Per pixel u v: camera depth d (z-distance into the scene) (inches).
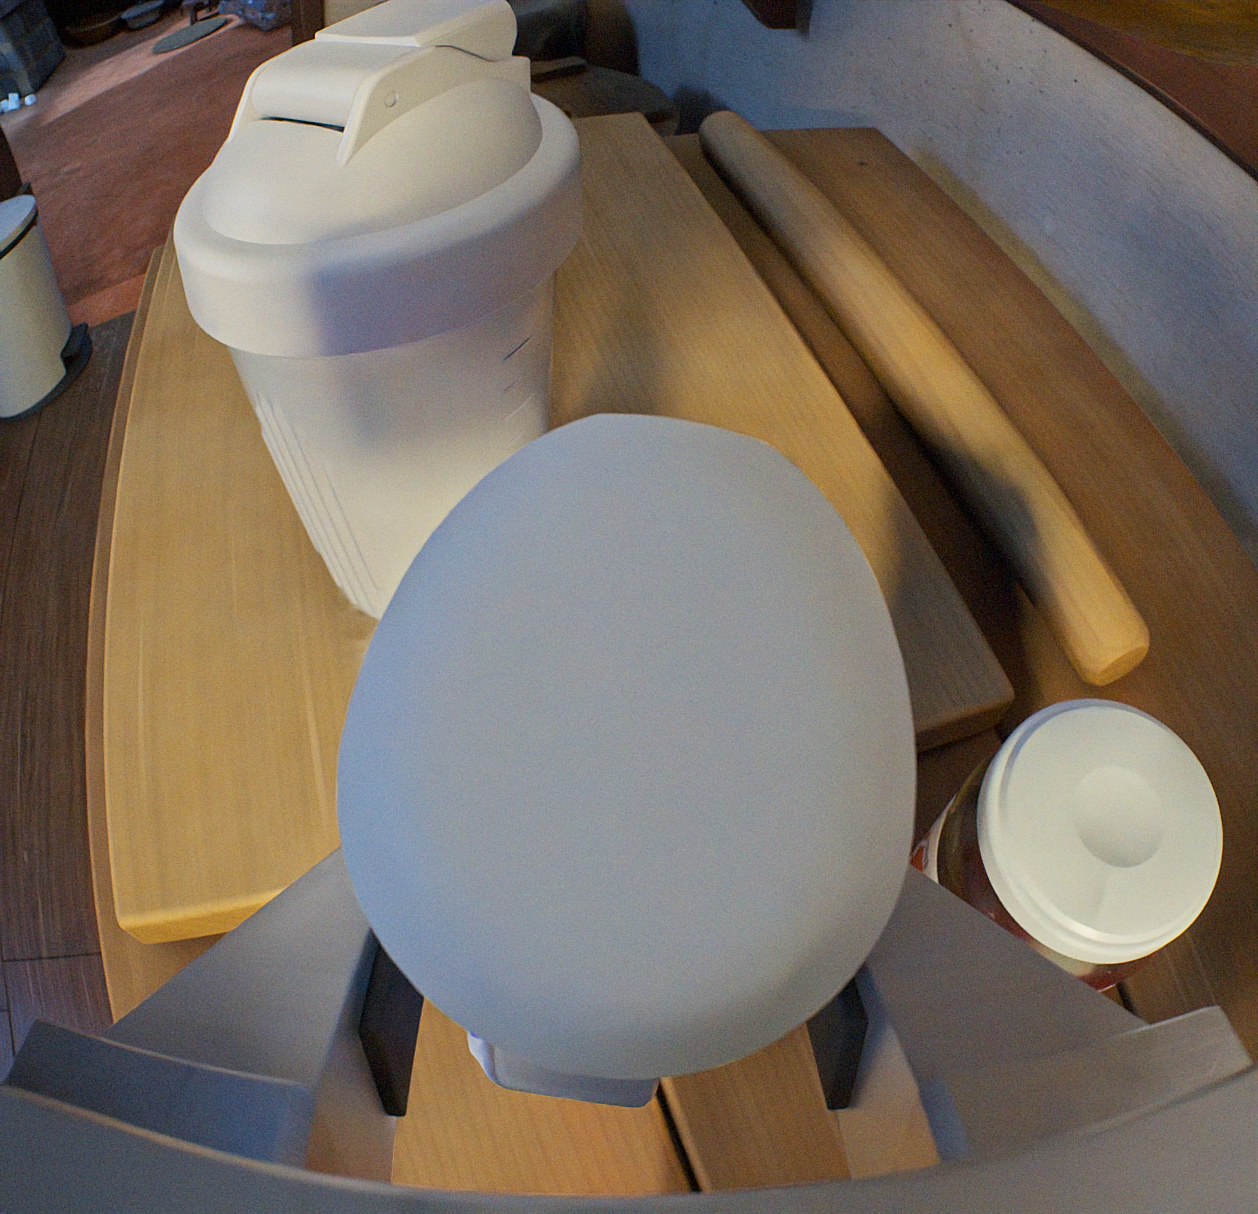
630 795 2.11
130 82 106.44
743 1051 2.14
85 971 35.88
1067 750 8.18
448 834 2.05
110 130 92.99
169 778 11.01
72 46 129.75
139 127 91.51
